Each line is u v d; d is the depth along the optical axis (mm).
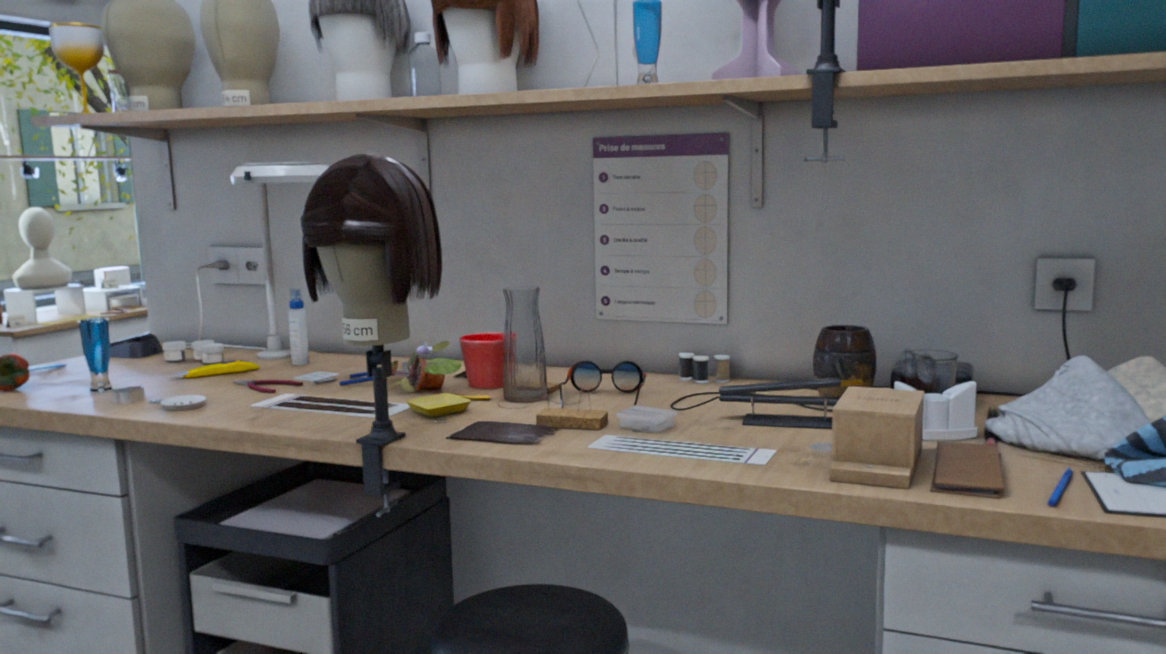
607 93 1683
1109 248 1678
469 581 2304
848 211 1833
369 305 1474
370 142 2210
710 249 1943
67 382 2056
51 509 1925
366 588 1819
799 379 1921
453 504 2286
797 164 1855
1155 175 1635
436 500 2030
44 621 1920
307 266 1487
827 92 1535
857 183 1818
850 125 1806
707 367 1915
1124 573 1197
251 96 2106
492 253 2137
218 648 1962
